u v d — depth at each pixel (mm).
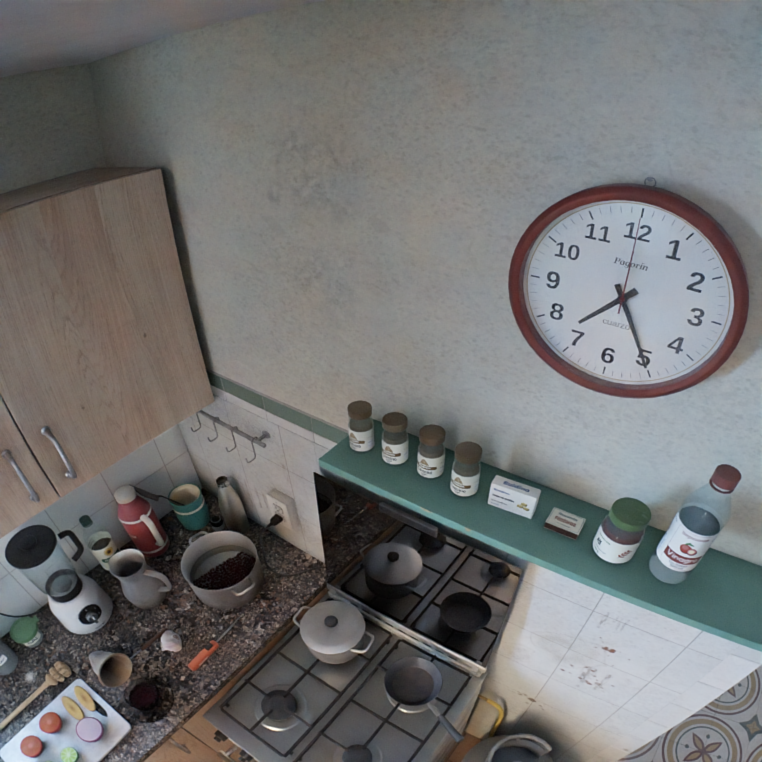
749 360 522
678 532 585
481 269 664
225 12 573
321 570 1438
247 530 1542
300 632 1177
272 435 1205
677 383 551
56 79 833
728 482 518
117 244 860
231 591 1245
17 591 1152
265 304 960
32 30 423
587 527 727
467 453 737
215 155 819
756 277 473
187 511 1482
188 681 1105
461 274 686
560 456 758
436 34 514
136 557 1271
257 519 1567
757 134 398
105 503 1366
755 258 464
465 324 727
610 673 986
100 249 834
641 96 441
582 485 763
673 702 926
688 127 433
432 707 1062
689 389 585
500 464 839
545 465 784
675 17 375
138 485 1459
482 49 498
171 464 1553
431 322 760
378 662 1233
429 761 1076
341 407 998
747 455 580
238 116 743
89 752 885
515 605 1032
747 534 634
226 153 802
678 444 632
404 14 516
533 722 1347
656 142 460
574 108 486
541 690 1195
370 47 565
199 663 1138
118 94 876
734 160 425
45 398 835
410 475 827
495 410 782
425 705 1124
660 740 1624
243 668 1254
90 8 397
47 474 881
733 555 665
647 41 404
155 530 1348
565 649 1025
